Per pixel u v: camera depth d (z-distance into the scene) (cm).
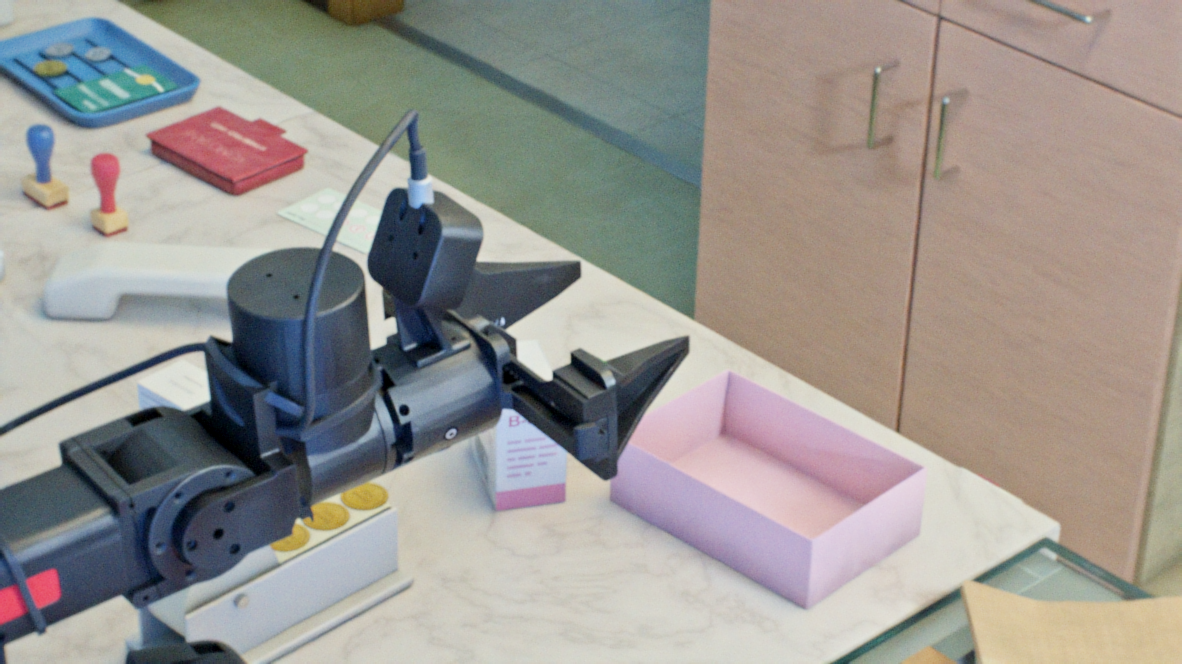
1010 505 164.0
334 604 152.0
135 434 117.2
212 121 203.6
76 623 151.1
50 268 186.6
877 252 307.8
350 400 117.7
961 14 285.3
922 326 306.3
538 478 161.5
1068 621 153.0
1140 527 293.2
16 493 114.3
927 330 305.9
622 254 380.2
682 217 390.5
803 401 173.9
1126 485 290.5
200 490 114.8
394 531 153.4
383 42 441.4
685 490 157.7
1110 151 276.1
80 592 113.8
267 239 191.1
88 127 205.5
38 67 213.4
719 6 313.9
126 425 117.5
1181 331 279.6
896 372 312.3
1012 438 301.4
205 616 144.3
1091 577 309.3
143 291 178.6
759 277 325.2
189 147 199.6
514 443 159.7
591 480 165.2
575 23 450.2
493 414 123.9
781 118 312.4
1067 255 285.6
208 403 121.4
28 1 226.6
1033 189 286.0
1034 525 162.1
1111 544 295.3
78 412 170.4
